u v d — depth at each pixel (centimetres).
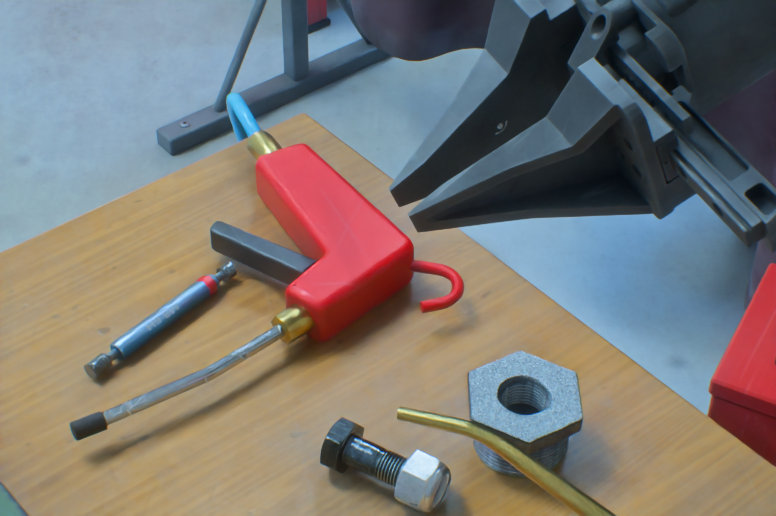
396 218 78.4
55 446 66.5
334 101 238.7
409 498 62.9
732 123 179.2
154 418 67.8
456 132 51.6
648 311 203.4
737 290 206.7
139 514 63.7
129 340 70.2
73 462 65.8
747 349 79.3
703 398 191.5
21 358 70.5
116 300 73.5
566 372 65.9
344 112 236.5
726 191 47.4
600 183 52.5
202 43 250.6
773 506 64.4
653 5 49.5
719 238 214.8
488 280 74.9
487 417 63.9
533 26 50.9
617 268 209.8
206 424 67.6
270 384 69.4
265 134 80.2
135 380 69.6
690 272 209.3
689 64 49.5
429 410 68.3
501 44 51.8
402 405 68.5
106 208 78.8
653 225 216.8
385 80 243.1
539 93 53.1
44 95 239.2
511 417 63.9
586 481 65.3
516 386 65.9
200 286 72.9
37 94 239.3
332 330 71.0
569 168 51.8
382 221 74.0
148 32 252.9
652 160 48.9
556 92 53.6
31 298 73.6
